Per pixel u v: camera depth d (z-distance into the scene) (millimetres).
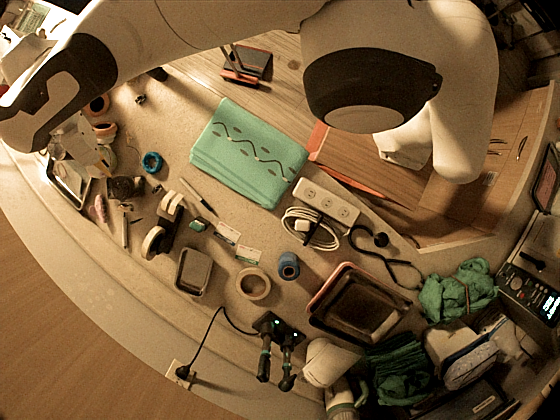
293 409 594
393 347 684
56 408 99
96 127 618
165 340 579
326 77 148
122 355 200
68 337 169
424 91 139
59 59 113
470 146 271
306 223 615
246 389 586
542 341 381
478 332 643
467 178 312
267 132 610
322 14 140
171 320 639
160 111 648
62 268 511
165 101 641
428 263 665
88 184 671
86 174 685
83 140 357
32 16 567
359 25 126
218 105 633
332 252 684
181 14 116
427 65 133
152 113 651
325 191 626
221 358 648
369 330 662
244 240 699
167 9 113
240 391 567
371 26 124
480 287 557
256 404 550
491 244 631
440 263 662
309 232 638
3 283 144
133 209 658
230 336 738
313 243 654
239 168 640
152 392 185
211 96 629
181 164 673
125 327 524
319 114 180
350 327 658
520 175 625
